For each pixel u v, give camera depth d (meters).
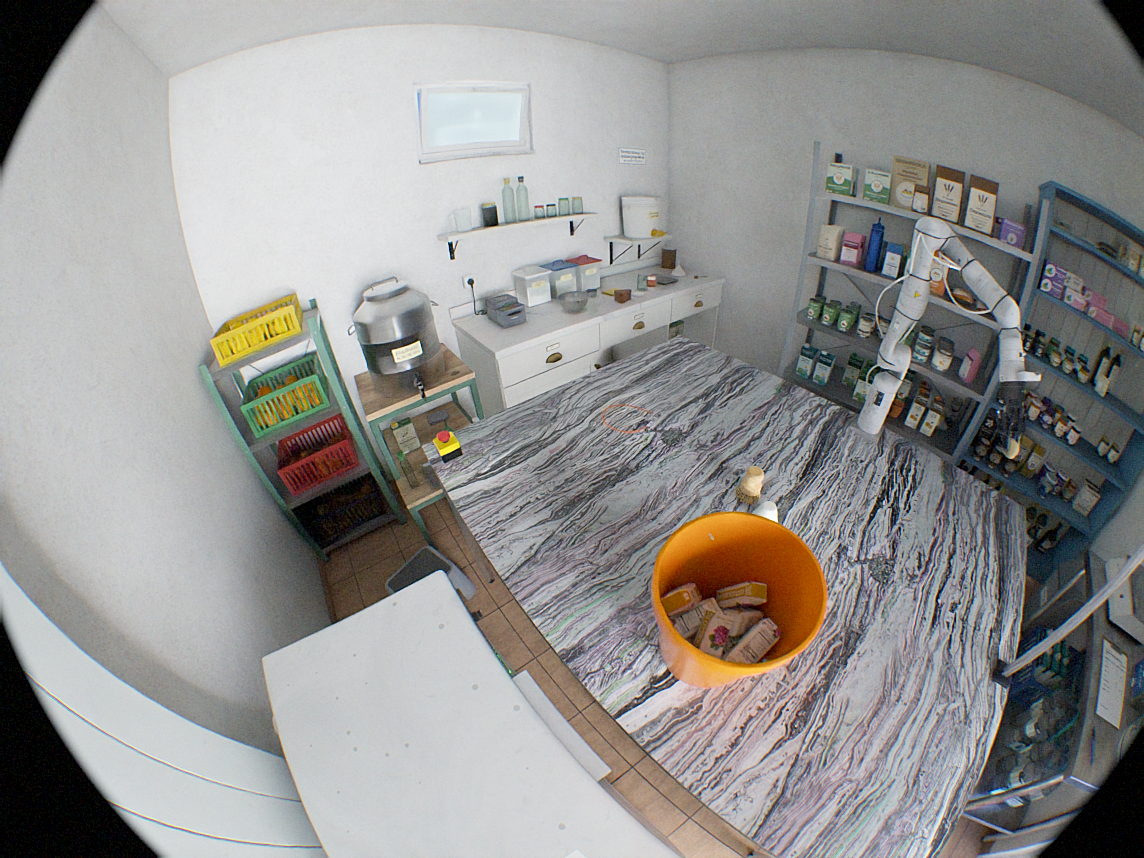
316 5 0.626
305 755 0.332
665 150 2.502
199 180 0.819
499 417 1.263
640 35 1.583
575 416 1.258
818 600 0.418
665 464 1.046
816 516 0.840
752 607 0.601
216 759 0.179
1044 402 1.021
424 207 1.652
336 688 0.478
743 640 0.482
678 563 0.572
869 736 0.366
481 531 0.856
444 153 1.610
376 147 1.345
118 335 0.411
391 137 1.367
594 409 1.290
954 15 0.453
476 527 0.866
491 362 1.743
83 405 0.249
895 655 0.488
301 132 1.067
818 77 1.446
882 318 1.659
